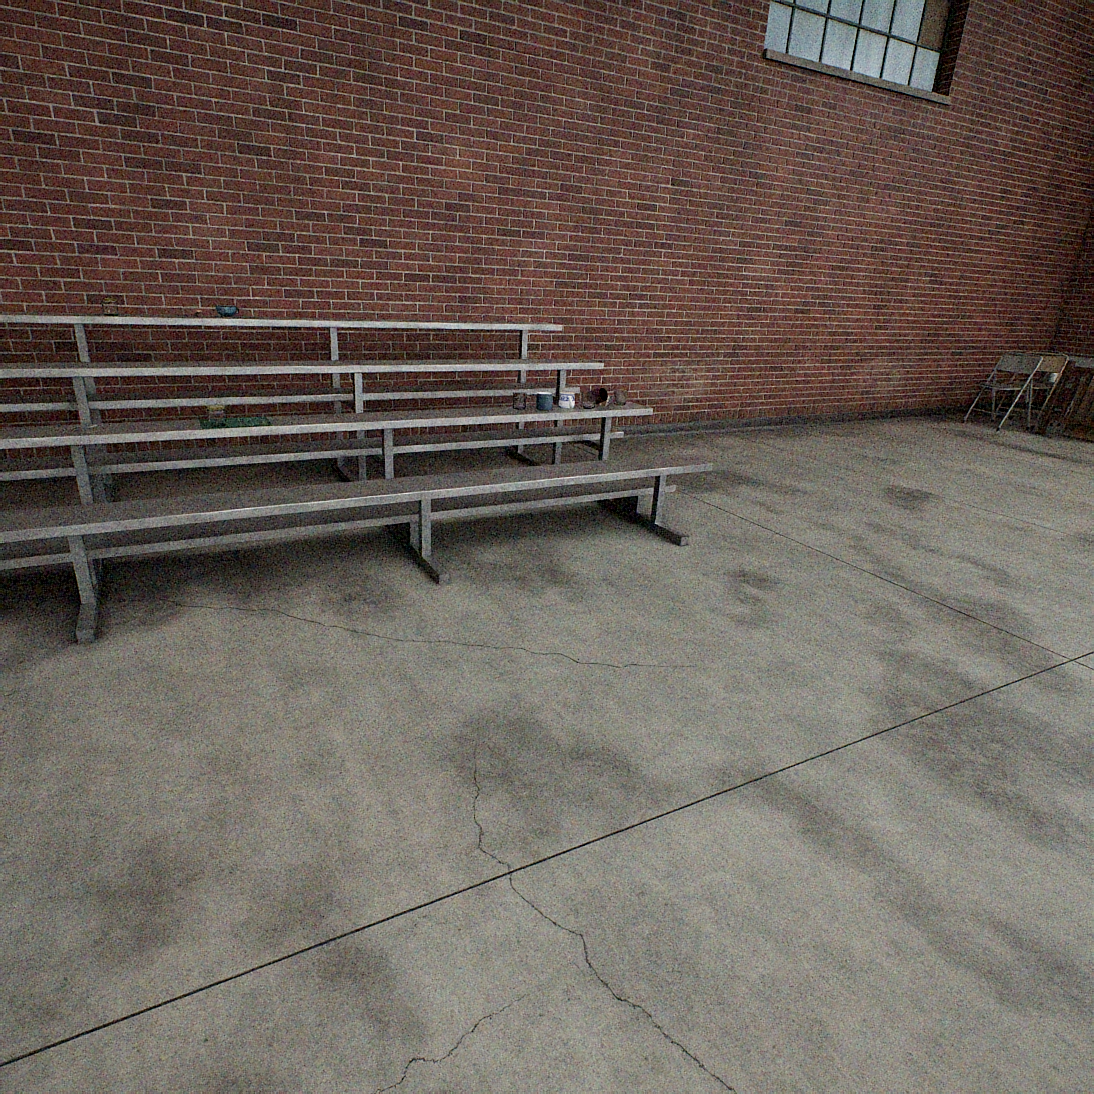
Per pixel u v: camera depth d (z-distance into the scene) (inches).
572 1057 48.36
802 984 54.29
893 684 97.15
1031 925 60.46
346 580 121.18
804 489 191.95
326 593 115.93
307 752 77.56
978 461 236.46
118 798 69.57
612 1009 51.70
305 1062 47.24
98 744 77.16
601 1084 46.82
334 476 182.04
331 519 127.12
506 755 78.70
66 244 154.14
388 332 193.59
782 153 233.60
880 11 239.79
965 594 128.28
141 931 55.89
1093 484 213.29
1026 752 83.83
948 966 56.36
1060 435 291.95
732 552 143.12
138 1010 49.99
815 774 78.13
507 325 188.45
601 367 180.41
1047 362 306.87
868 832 70.05
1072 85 288.71
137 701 85.03
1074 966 56.90
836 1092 47.04
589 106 197.84
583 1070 47.60
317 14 160.96
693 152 218.09
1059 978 55.82
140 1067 46.46
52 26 141.16
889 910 61.24
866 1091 47.19
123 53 147.60
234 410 181.90
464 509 136.86
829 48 235.40
